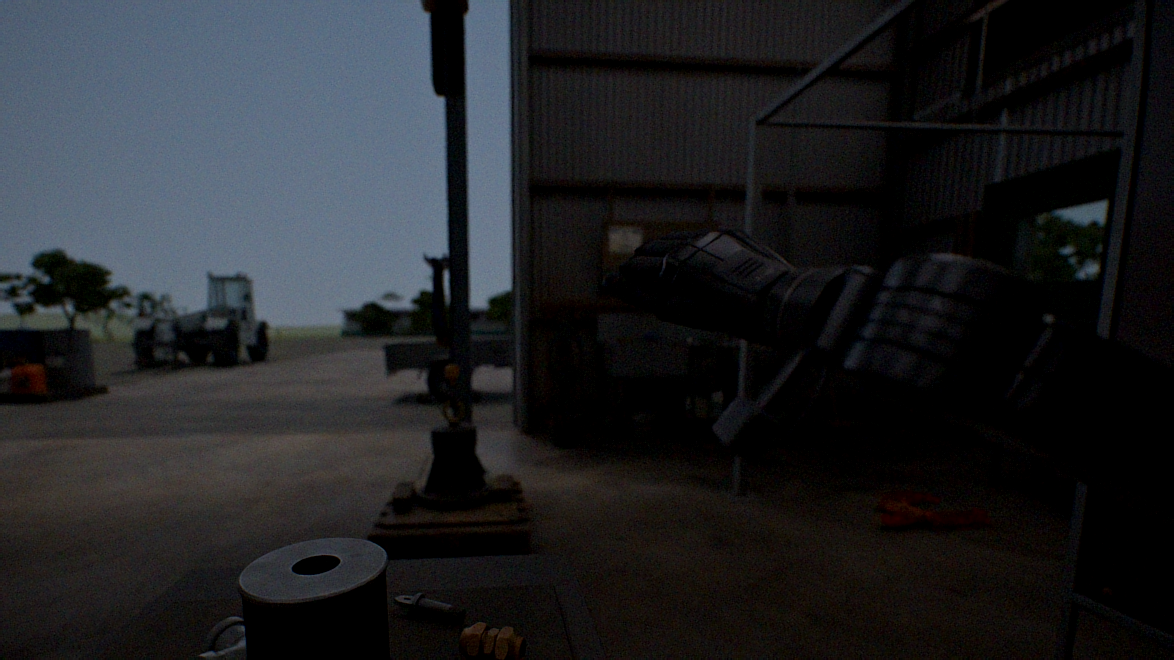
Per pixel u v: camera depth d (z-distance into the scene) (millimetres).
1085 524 1264
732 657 1550
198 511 2826
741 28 4758
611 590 1958
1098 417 243
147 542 2412
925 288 250
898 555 2240
